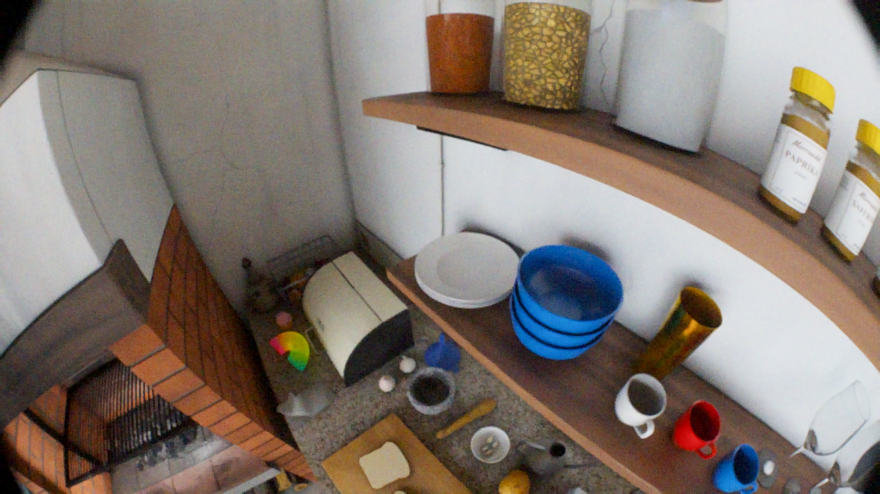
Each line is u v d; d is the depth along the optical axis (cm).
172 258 52.4
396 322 77.4
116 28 24.2
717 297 27.2
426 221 78.5
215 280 89.9
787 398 17.6
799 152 7.1
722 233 11.1
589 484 51.4
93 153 20.7
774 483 12.1
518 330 36.7
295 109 83.7
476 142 39.5
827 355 11.7
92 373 45.1
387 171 83.7
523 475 51.7
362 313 78.0
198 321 55.0
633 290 38.7
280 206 97.8
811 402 13.2
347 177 112.3
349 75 76.7
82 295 18.3
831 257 6.1
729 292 25.5
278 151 87.3
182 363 36.6
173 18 37.7
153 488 41.4
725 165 16.9
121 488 33.1
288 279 104.7
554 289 40.6
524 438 64.2
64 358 15.3
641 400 29.8
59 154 11.3
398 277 53.0
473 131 23.1
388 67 60.9
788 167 8.2
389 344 80.3
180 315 45.1
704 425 23.5
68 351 16.2
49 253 12.7
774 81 11.7
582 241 43.2
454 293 46.0
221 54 56.2
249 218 90.8
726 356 27.4
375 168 89.1
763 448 17.9
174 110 54.4
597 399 32.4
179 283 51.7
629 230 35.7
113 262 23.5
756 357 22.9
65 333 15.7
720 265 25.9
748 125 17.0
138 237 35.7
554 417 31.6
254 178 85.6
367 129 82.3
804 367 15.3
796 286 7.5
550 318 30.6
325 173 104.6
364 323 75.4
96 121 20.8
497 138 21.5
